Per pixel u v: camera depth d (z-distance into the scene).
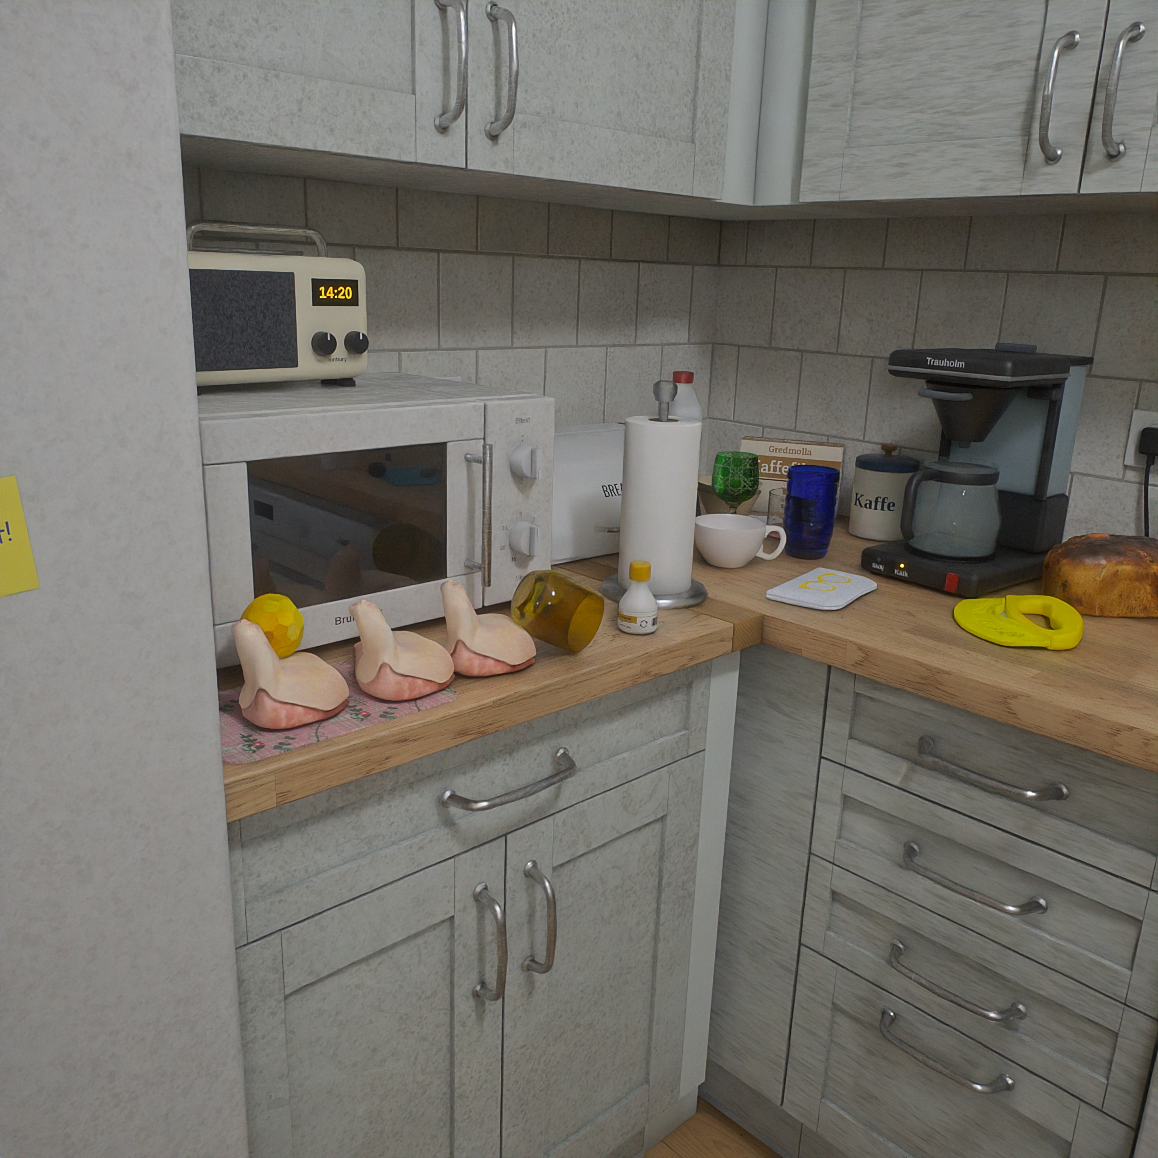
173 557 0.736
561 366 1.852
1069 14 1.237
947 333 1.763
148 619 0.733
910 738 1.285
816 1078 1.481
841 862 1.384
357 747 0.951
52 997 0.749
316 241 1.268
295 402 1.142
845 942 1.403
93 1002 0.771
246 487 1.040
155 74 0.655
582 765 1.233
